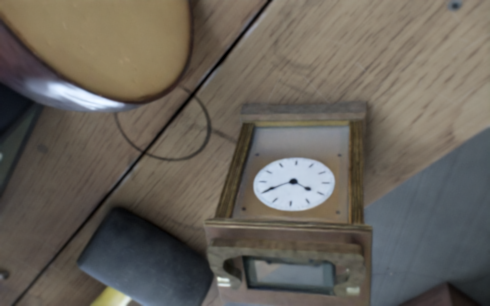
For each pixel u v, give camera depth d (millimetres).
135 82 228
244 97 327
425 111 309
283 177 277
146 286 383
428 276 1689
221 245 232
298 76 310
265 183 275
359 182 255
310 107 314
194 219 408
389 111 314
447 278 1678
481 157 1369
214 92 329
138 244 382
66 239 456
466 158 1379
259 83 318
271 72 312
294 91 317
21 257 484
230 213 253
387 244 1634
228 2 290
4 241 473
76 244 457
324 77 307
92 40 214
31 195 426
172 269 387
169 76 248
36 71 194
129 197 406
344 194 260
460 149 1365
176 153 368
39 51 192
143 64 235
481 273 1635
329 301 258
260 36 298
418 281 1713
